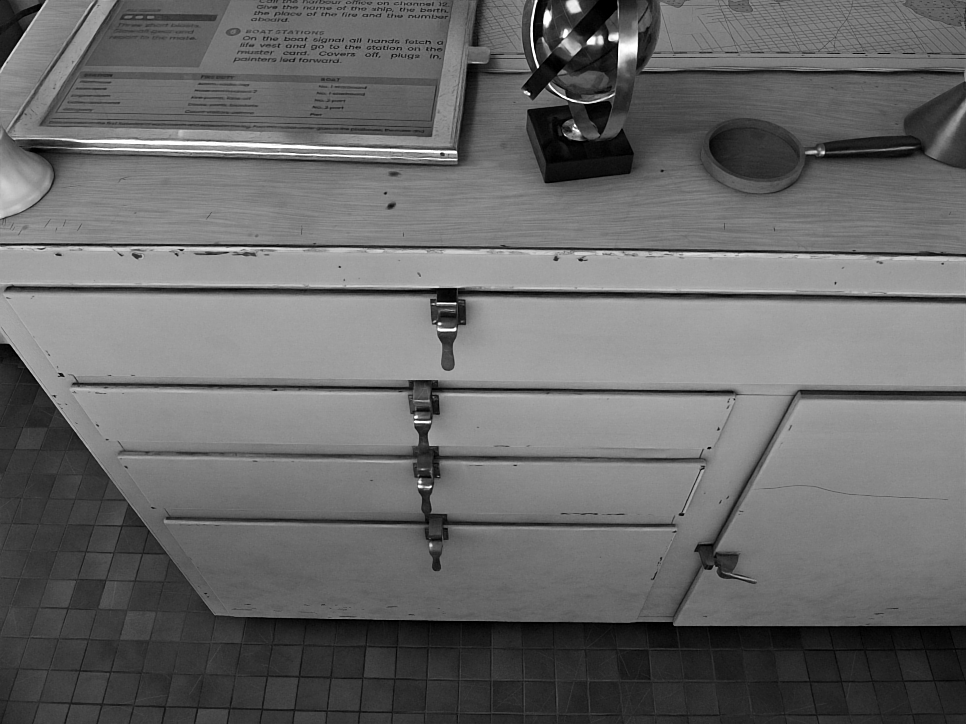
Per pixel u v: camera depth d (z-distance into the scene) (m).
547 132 0.671
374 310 0.724
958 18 0.819
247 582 1.245
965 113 0.667
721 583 1.213
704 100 0.736
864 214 0.646
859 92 0.746
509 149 0.692
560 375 0.800
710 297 0.711
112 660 1.405
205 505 1.037
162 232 0.630
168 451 0.946
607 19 0.531
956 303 0.709
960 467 0.928
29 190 0.646
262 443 0.928
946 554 1.125
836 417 0.846
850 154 0.677
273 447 0.935
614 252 0.620
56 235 0.628
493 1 0.832
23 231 0.631
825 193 0.661
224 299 0.714
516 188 0.662
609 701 1.369
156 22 0.801
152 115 0.709
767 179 0.651
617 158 0.656
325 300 0.714
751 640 1.432
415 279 0.647
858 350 0.762
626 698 1.372
